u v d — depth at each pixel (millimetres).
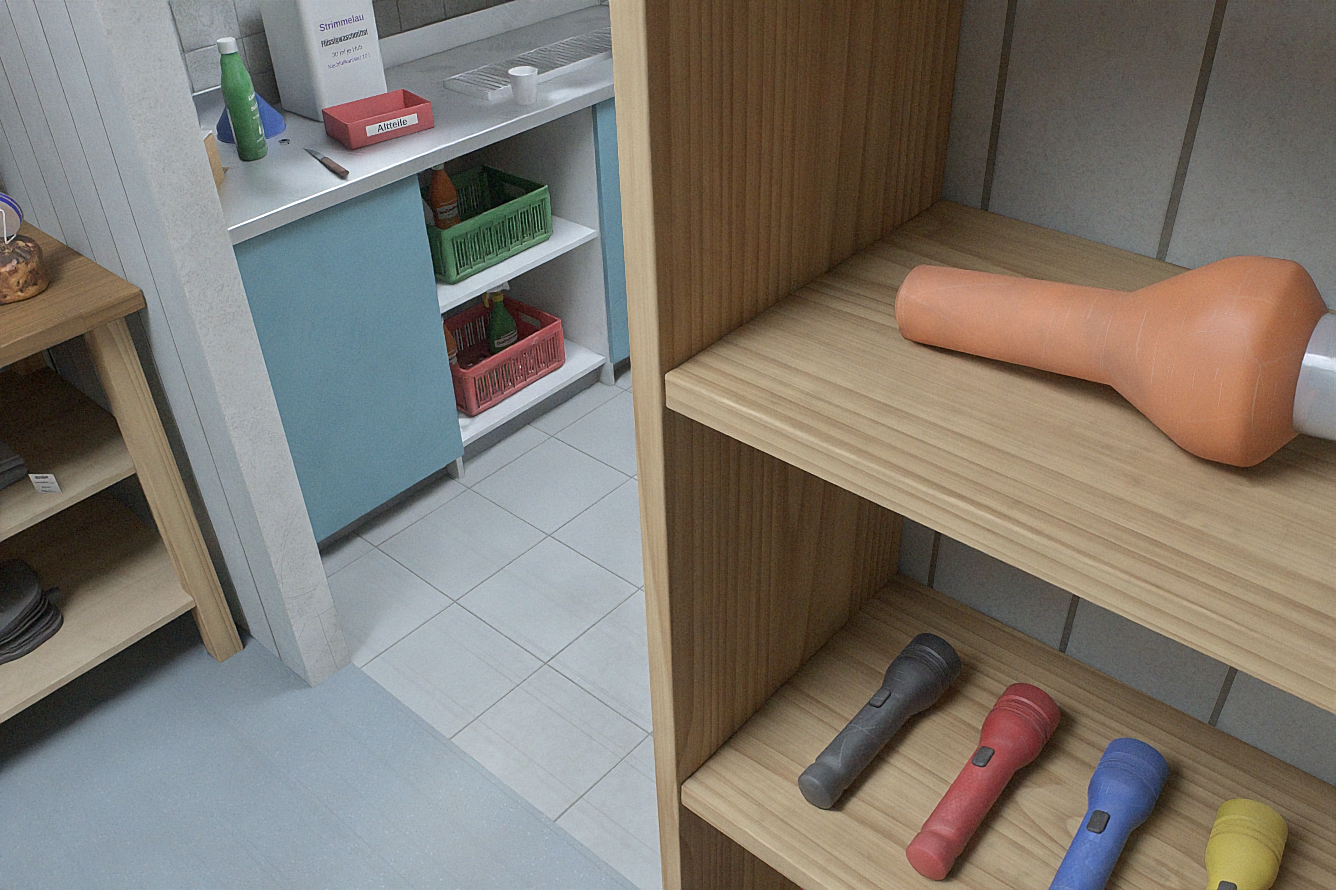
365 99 2530
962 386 569
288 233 2227
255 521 2075
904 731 825
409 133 2490
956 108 731
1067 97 677
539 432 3088
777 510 749
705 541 689
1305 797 763
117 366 1966
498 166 3138
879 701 802
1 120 2009
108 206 1839
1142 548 463
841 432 538
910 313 581
